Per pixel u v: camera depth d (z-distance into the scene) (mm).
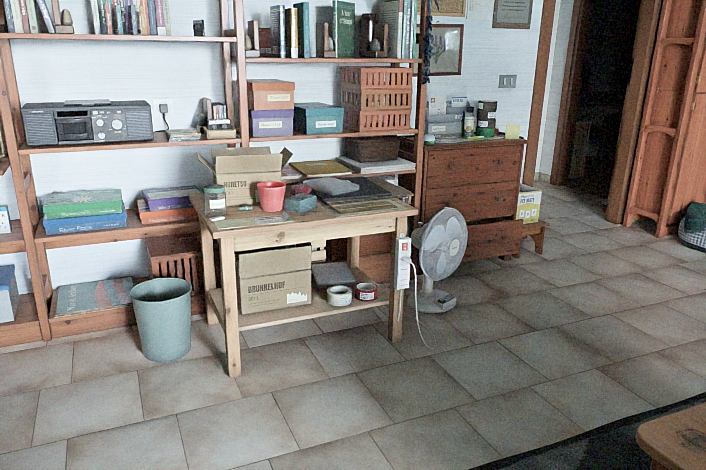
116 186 2566
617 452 1728
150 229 2357
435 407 1939
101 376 2091
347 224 2109
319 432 1806
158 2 2275
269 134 2459
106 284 2600
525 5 3130
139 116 2243
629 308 2702
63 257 2567
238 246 1961
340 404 1948
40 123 2108
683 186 3619
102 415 1873
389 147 2802
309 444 1751
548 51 3300
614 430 1827
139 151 2560
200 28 2229
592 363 2224
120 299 2451
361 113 2592
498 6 3064
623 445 1759
